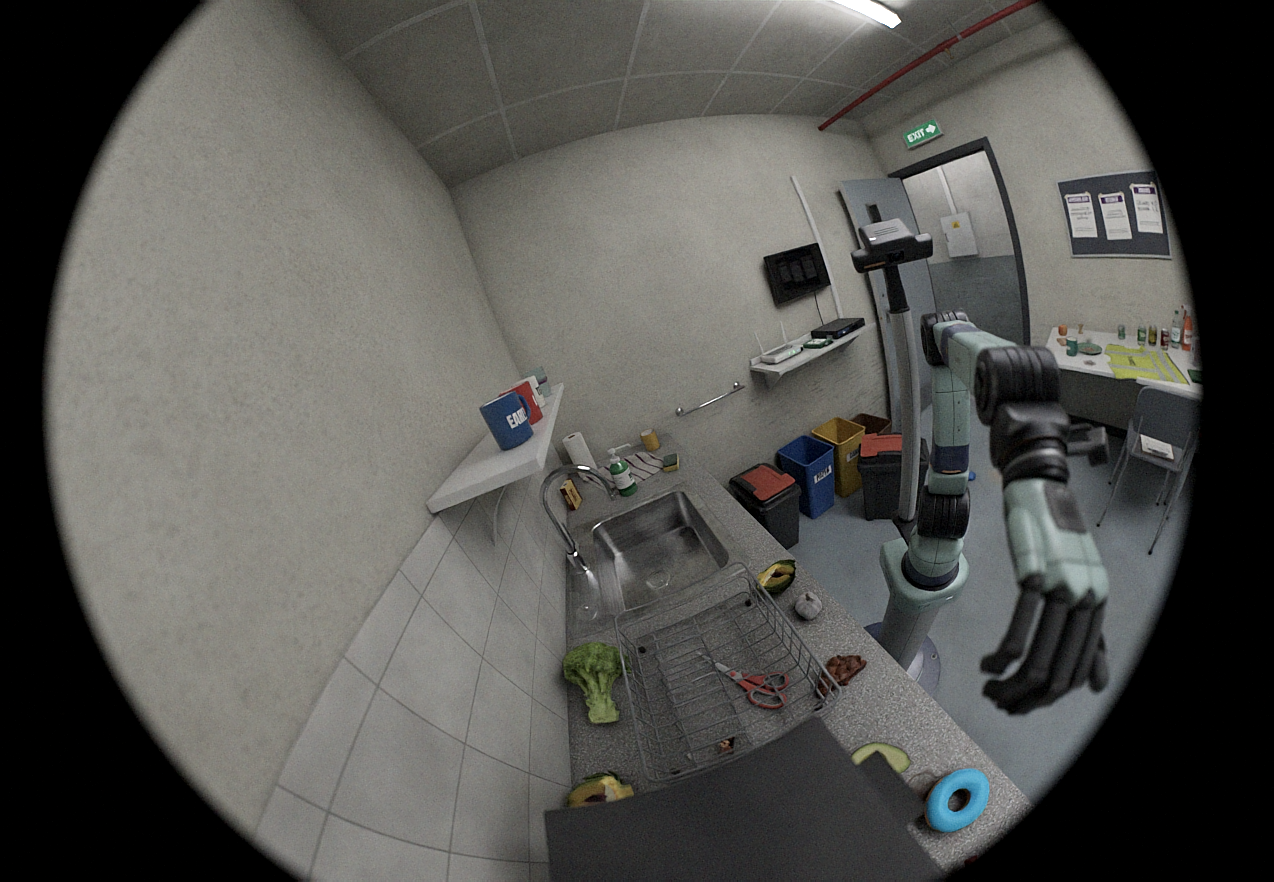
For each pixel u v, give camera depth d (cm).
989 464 111.4
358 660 16.8
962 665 44.6
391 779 9.4
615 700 44.5
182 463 8.1
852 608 102.5
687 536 110.8
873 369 195.1
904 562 52.0
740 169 153.4
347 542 24.7
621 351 164.4
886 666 28.3
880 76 87.9
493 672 34.5
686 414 168.6
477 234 140.8
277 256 22.7
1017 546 7.3
